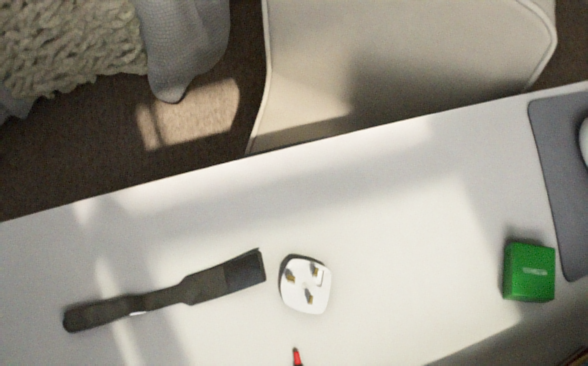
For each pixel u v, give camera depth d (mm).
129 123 1361
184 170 1319
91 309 439
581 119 504
